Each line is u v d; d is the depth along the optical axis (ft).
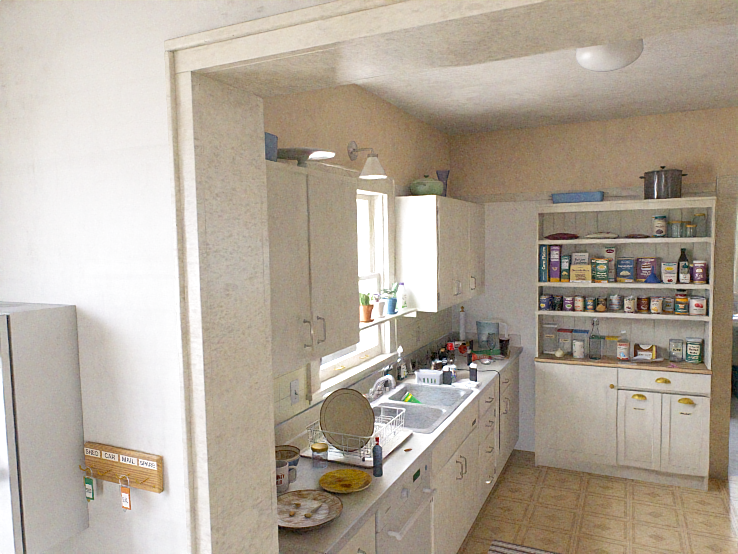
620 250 14.172
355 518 6.072
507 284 15.512
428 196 11.725
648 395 13.239
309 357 7.115
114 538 3.609
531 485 13.451
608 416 13.659
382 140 11.605
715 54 9.139
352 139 10.354
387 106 11.818
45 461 3.420
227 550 3.290
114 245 3.401
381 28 2.479
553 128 14.677
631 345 14.232
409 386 11.502
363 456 7.565
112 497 3.587
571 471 14.206
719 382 13.438
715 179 13.207
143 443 3.426
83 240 3.517
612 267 13.974
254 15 2.838
